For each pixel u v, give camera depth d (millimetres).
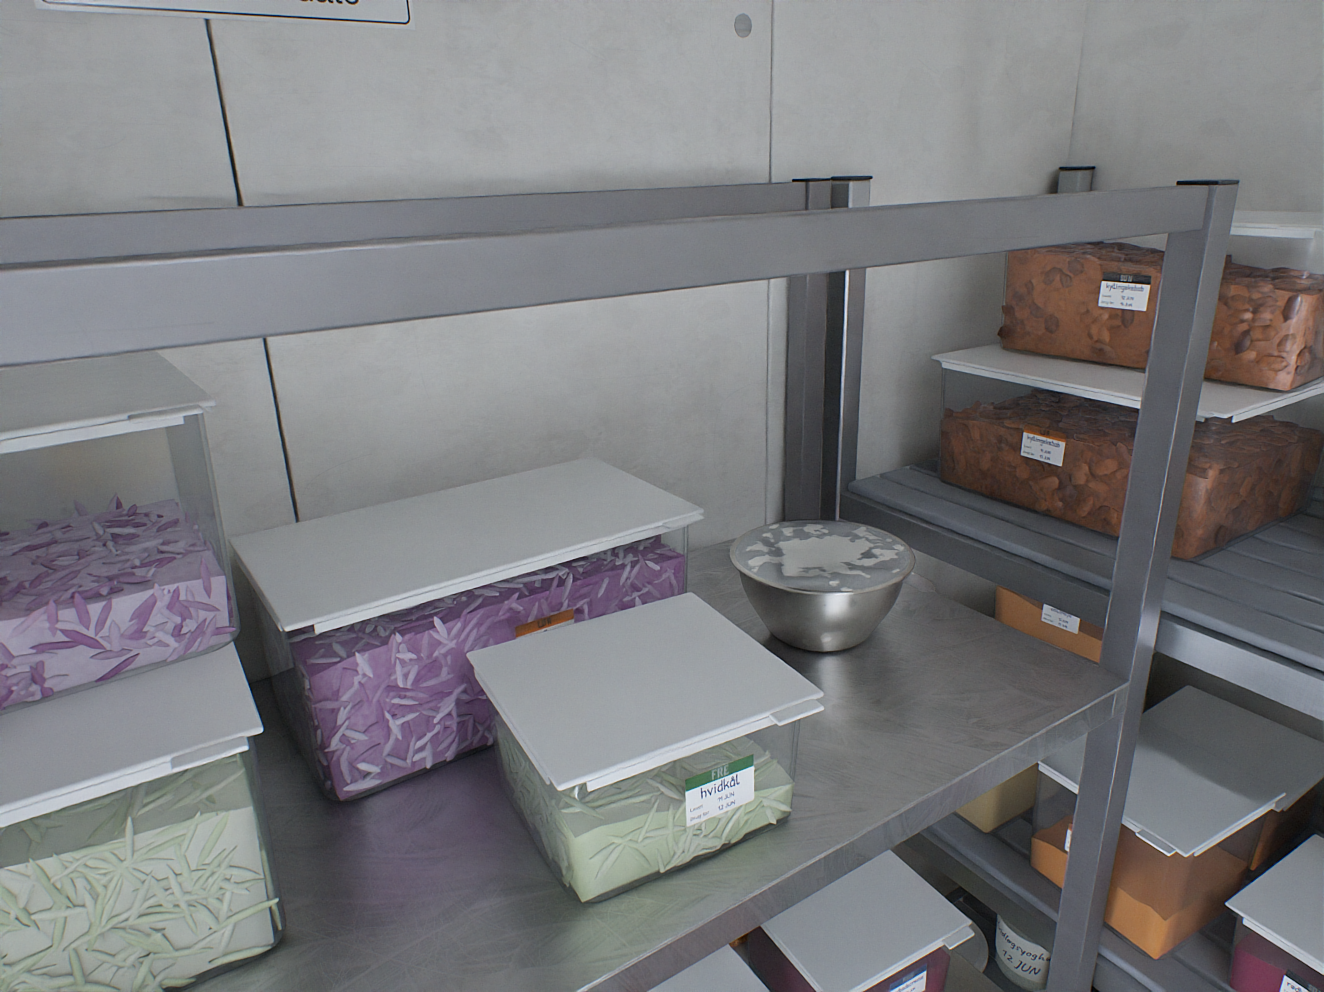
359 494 825
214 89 677
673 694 582
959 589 1396
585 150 855
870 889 978
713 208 910
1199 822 891
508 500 781
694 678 600
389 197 768
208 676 521
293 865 592
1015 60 1144
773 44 940
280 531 726
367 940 534
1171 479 716
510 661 626
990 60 1120
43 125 627
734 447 1061
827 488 1125
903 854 1518
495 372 866
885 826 624
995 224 523
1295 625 756
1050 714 731
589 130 852
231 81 681
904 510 1043
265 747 714
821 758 685
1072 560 886
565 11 808
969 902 1558
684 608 693
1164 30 1121
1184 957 928
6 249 606
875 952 901
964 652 825
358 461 816
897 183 1089
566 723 555
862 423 1171
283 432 774
